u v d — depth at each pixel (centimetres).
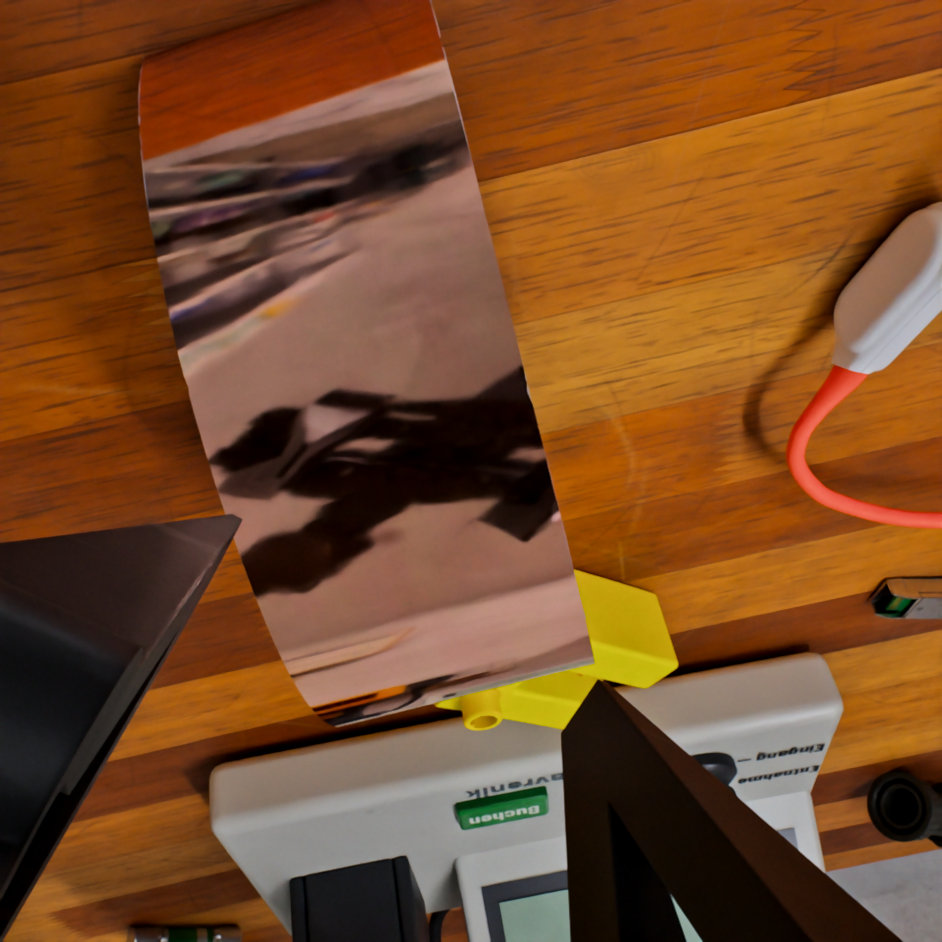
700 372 28.1
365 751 39.6
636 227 24.0
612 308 25.8
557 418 28.6
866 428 31.2
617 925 12.6
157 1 18.6
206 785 42.2
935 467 33.3
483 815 40.0
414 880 43.9
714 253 25.0
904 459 32.7
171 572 10.8
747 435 30.5
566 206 23.2
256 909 53.8
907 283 24.5
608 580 35.0
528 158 22.1
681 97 21.6
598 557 34.2
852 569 37.3
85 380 24.9
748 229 24.6
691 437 30.2
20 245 21.8
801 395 29.5
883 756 51.4
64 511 28.3
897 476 33.3
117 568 10.2
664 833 12.5
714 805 12.4
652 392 28.4
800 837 44.7
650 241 24.4
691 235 24.5
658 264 25.0
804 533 35.0
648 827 12.8
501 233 23.5
